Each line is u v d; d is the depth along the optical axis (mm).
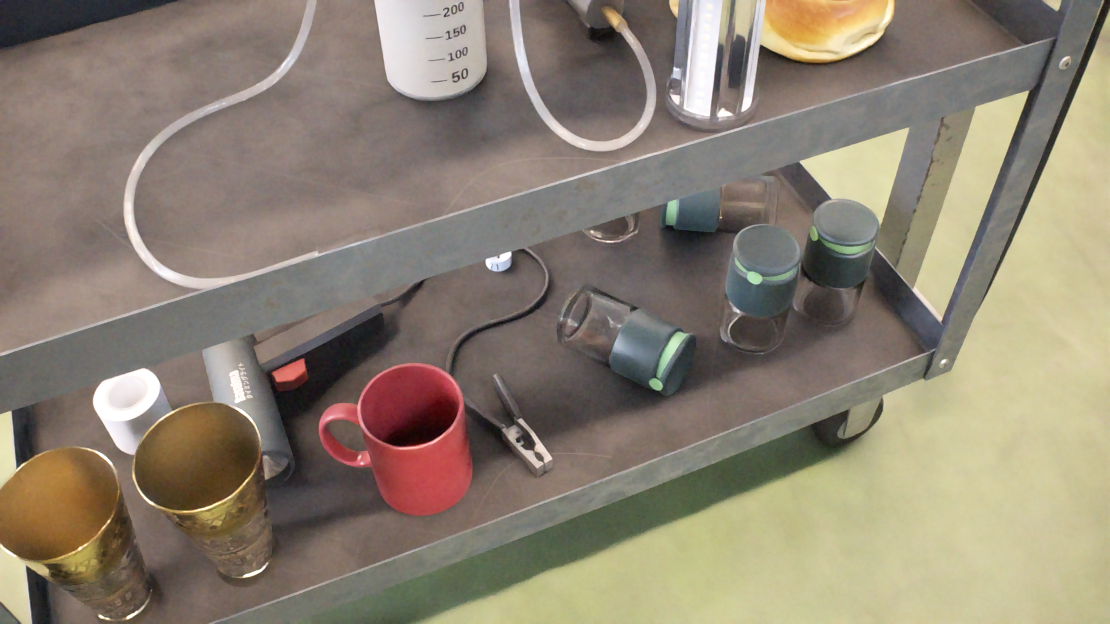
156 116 665
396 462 769
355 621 909
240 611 773
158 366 936
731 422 880
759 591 919
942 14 723
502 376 919
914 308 933
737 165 606
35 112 673
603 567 940
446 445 771
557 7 736
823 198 1027
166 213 602
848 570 929
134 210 605
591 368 923
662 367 865
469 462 829
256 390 856
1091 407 1040
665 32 712
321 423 804
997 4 714
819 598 912
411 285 988
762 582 924
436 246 554
